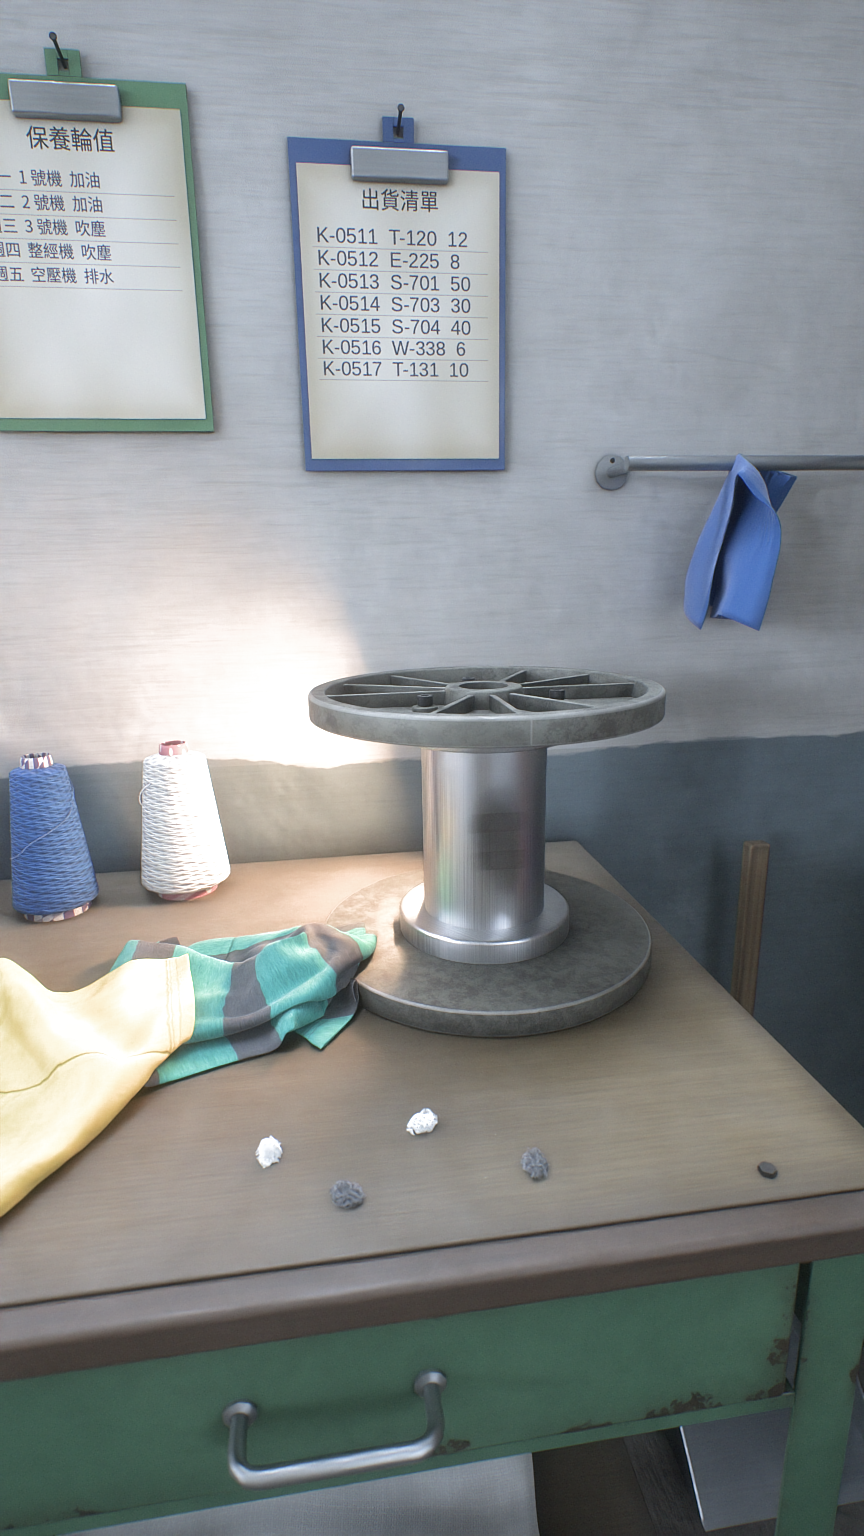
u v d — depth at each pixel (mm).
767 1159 443
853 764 1023
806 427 905
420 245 794
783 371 886
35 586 831
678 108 805
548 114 790
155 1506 405
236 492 836
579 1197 419
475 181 788
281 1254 388
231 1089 515
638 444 883
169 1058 542
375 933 688
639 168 814
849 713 1004
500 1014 559
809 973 1095
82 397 784
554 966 623
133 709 876
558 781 970
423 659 909
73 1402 377
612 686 664
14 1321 356
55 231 747
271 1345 385
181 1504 407
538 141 795
